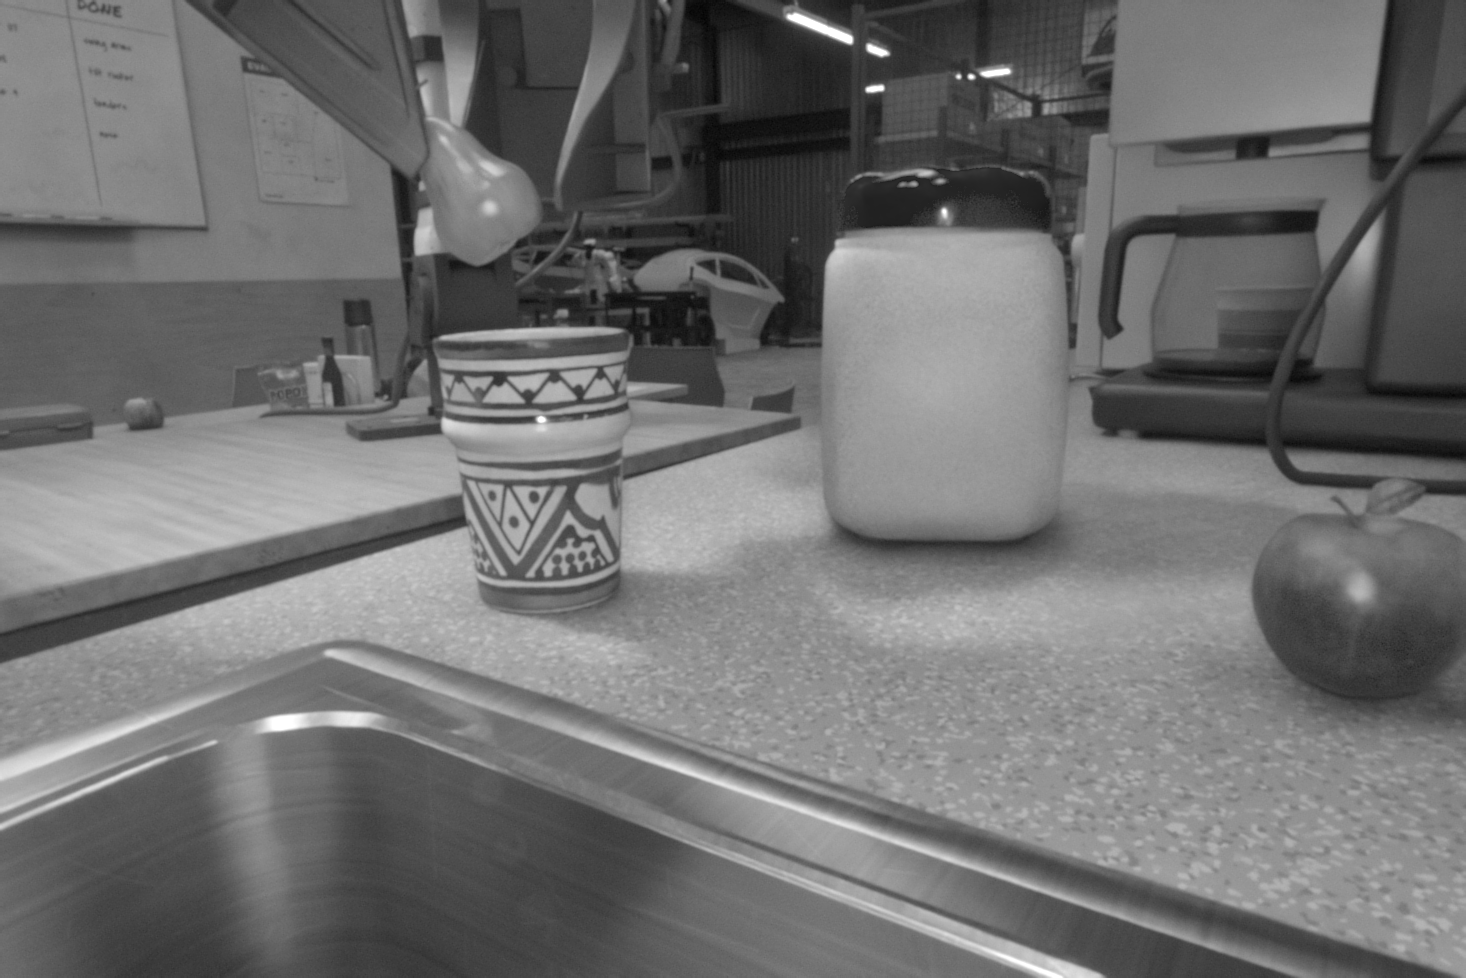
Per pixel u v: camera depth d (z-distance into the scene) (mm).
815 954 217
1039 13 14082
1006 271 440
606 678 328
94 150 3728
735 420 848
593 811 251
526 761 268
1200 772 260
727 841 230
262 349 4392
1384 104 630
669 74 540
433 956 300
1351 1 627
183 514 541
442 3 433
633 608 397
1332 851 224
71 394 3762
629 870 246
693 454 757
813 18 10324
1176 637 354
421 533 566
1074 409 927
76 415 1852
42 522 529
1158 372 789
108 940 269
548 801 260
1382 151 635
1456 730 280
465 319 787
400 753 294
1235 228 731
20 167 3534
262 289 4360
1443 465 640
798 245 17042
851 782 258
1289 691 308
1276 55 655
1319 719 288
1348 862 220
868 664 335
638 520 540
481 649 356
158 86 3894
